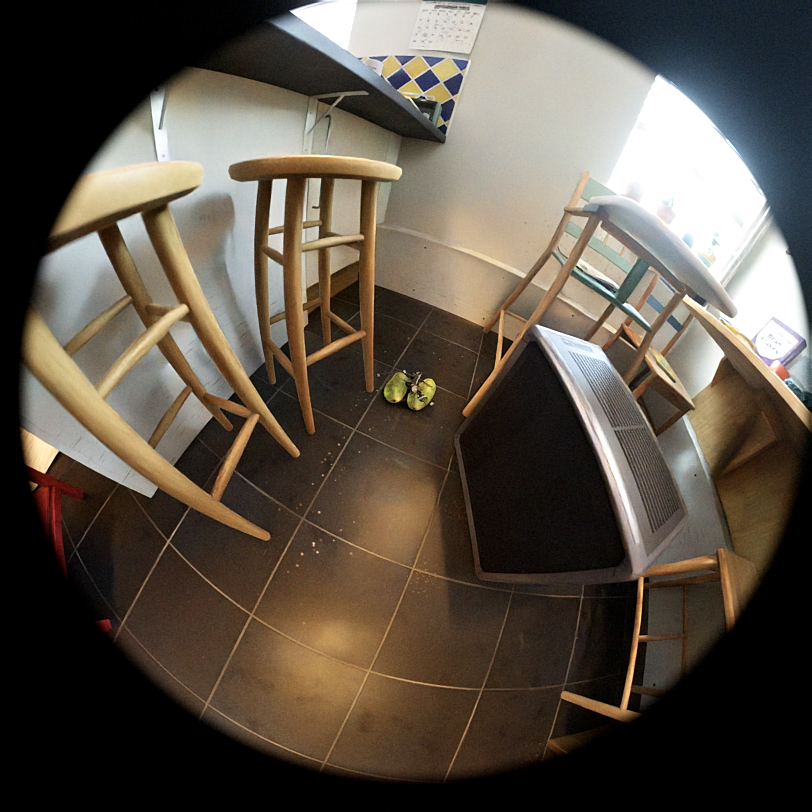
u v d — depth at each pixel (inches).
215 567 12.69
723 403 18.28
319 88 8.86
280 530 17.60
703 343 25.06
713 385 21.06
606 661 10.27
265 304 18.77
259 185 10.35
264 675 7.52
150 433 13.16
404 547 19.73
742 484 11.03
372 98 11.58
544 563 11.19
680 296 14.09
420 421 29.96
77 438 5.51
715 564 5.80
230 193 11.99
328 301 25.82
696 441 22.09
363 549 18.77
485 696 9.24
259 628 10.57
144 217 3.21
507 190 30.80
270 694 6.36
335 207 26.95
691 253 7.45
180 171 2.62
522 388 16.91
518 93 16.21
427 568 18.67
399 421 29.23
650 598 15.37
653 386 24.19
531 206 31.30
